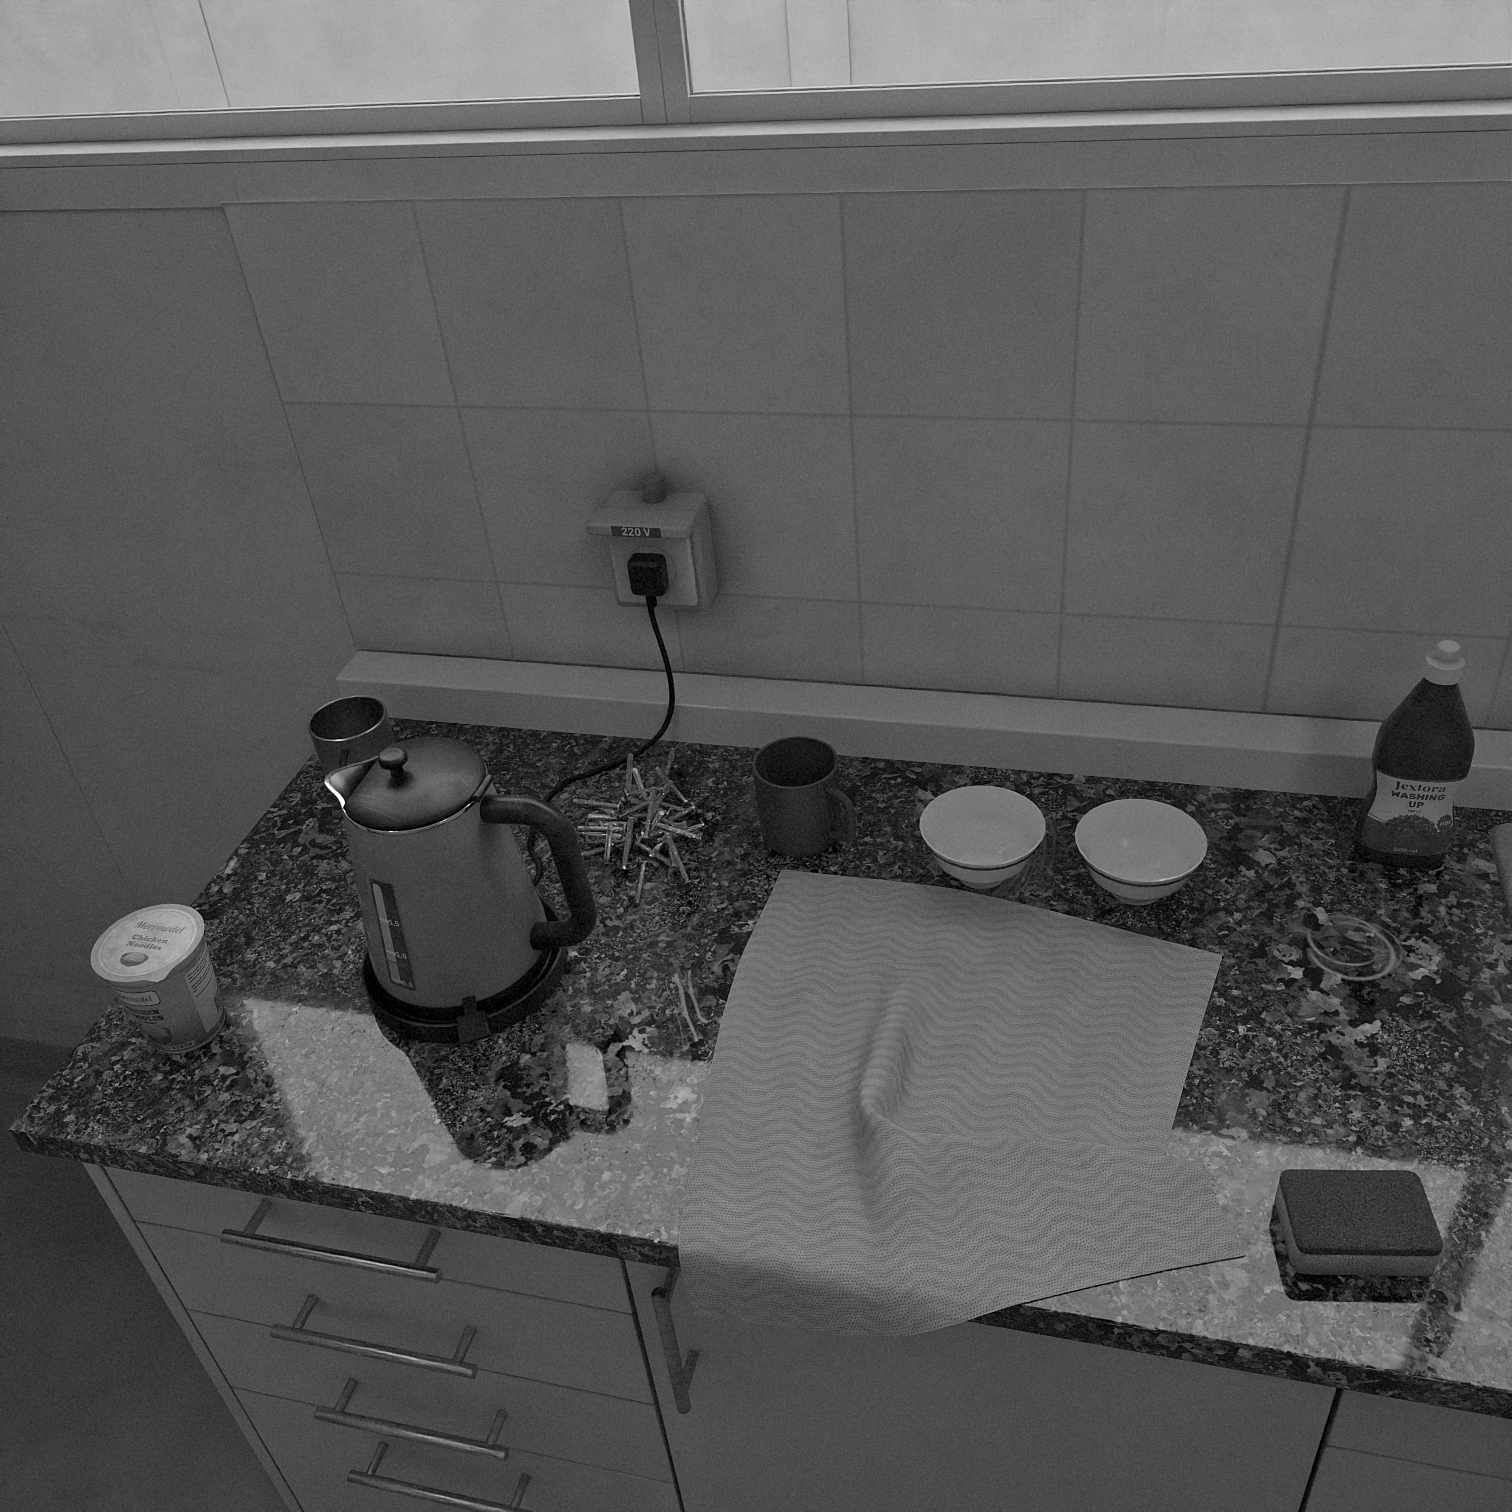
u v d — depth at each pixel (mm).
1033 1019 1169
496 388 1383
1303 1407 1024
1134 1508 1170
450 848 1121
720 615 1481
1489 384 1153
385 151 1267
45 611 1735
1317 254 1125
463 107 1269
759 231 1225
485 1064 1182
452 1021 1206
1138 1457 1120
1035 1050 1142
